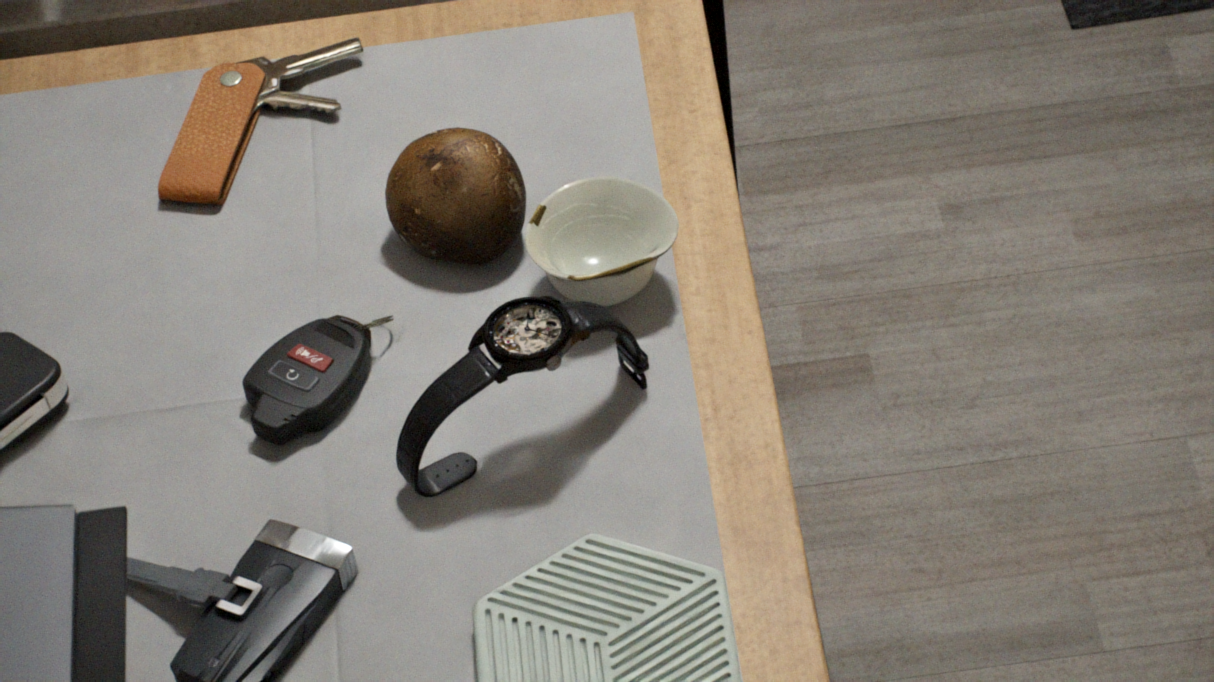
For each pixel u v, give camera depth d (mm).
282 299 1346
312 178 1397
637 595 1200
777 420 1273
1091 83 2715
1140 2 2775
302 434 1290
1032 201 2621
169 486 1277
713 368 1296
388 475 1270
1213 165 2632
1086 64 2732
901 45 2771
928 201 2632
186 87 1447
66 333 1343
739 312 1317
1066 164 2648
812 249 2605
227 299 1349
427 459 1274
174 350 1330
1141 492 2393
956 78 2735
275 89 1428
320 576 1218
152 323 1343
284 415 1279
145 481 1280
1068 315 2527
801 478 2432
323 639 1214
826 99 2731
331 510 1260
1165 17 2766
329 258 1361
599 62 1434
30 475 1288
